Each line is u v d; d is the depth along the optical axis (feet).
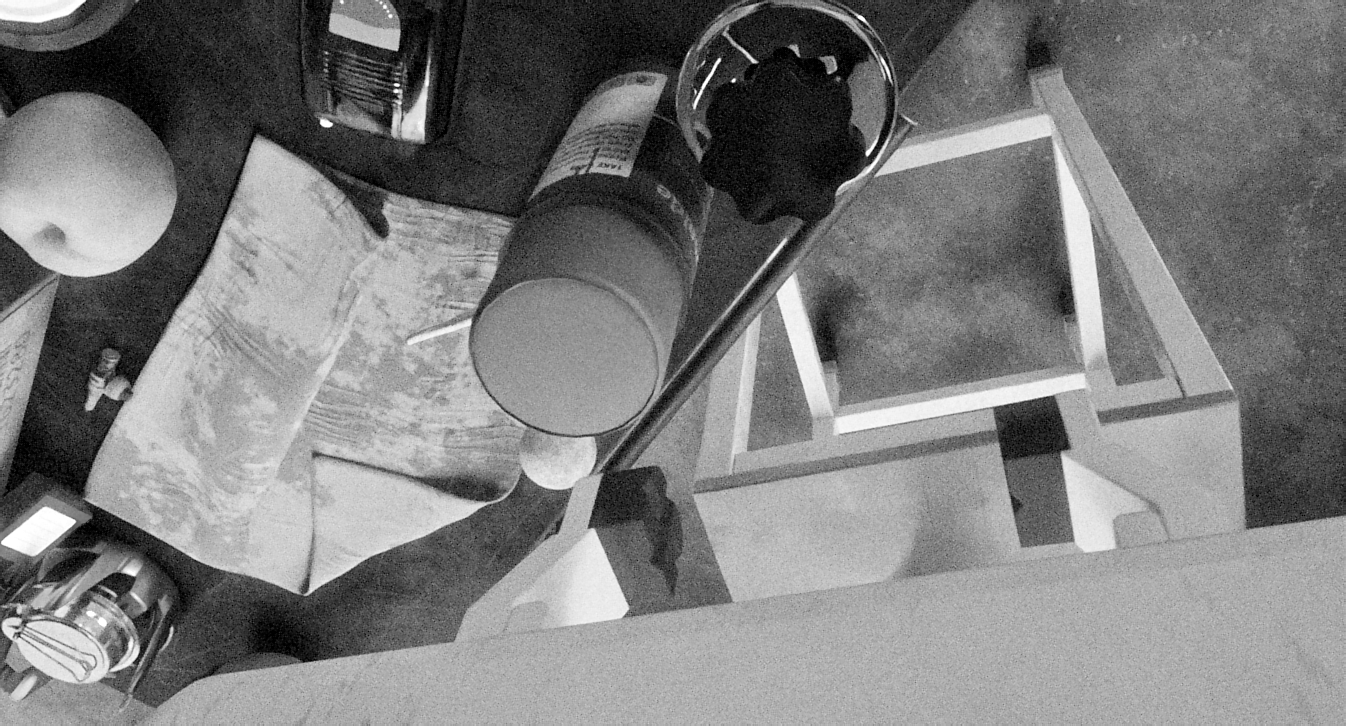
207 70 1.656
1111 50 4.491
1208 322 5.101
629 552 0.595
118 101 1.701
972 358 5.347
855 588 0.451
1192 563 0.406
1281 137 4.603
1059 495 0.541
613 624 0.476
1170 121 4.620
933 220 4.982
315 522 2.127
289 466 2.065
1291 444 5.405
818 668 0.417
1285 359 5.158
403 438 1.997
